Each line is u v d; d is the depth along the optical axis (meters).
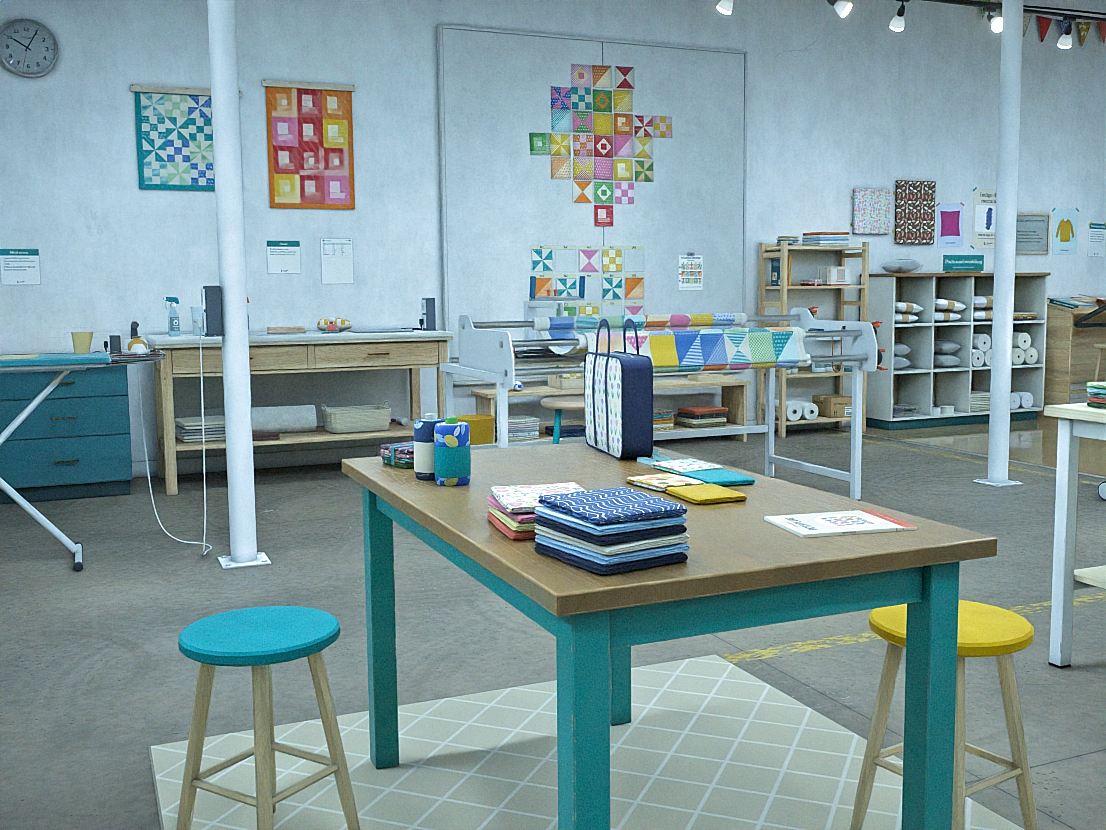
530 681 3.303
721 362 5.368
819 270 8.819
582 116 7.926
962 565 4.607
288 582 4.449
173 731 2.955
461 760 2.743
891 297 8.743
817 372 8.705
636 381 2.598
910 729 1.860
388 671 2.681
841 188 8.938
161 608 4.102
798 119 8.715
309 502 6.119
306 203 7.252
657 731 2.909
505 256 7.795
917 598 1.810
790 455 7.627
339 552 4.948
